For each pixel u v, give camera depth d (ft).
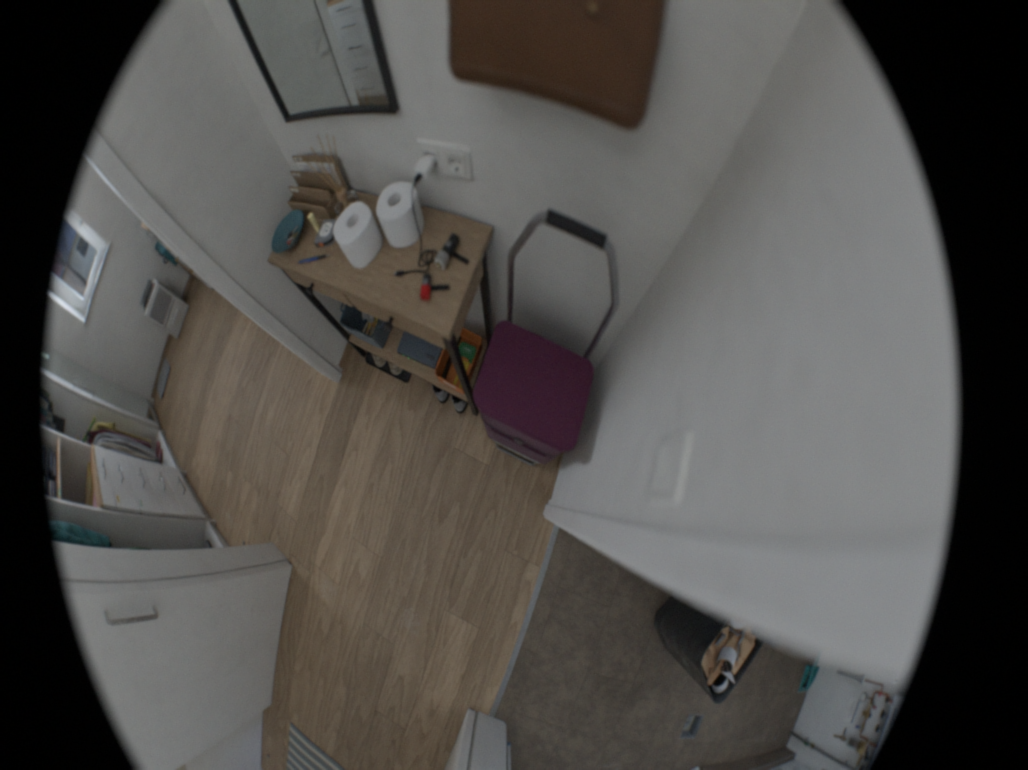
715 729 3.356
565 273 2.523
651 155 1.267
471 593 4.190
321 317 3.965
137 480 2.499
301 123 1.818
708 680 2.445
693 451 0.990
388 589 4.195
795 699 3.103
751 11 0.362
